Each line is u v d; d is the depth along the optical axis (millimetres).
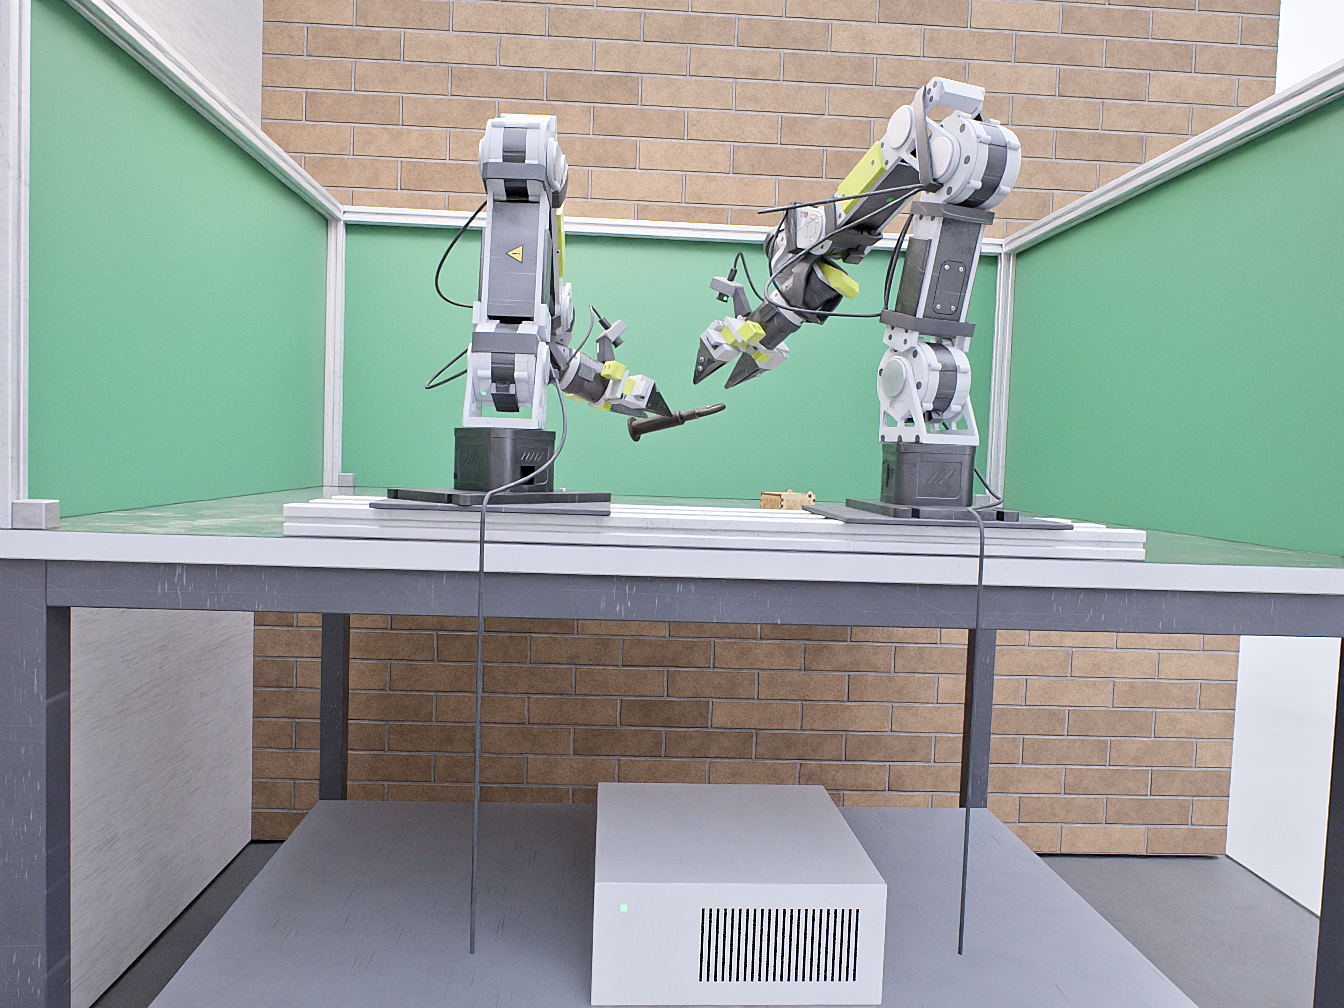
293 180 1693
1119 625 991
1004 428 2096
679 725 2410
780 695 2417
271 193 1655
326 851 1766
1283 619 1002
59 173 1021
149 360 1236
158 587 928
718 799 1627
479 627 877
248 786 2350
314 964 1382
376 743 2379
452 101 2306
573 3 2306
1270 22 2382
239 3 2141
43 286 999
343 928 1488
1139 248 1590
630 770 2411
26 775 930
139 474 1219
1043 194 2380
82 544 912
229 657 2211
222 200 1449
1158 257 1533
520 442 999
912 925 1563
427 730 2383
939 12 2345
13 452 908
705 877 1325
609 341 1387
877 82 2348
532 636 2382
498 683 2384
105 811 1690
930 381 1030
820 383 2095
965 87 1025
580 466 2073
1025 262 2030
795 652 2413
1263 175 1289
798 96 2341
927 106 1025
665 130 2331
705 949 1310
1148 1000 1364
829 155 2352
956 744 2444
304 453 1884
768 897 1312
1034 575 972
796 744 2426
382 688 2372
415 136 2306
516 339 1006
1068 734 2456
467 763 2392
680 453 2084
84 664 1610
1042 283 1947
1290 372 1226
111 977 1727
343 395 2033
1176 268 1483
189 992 1300
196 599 931
